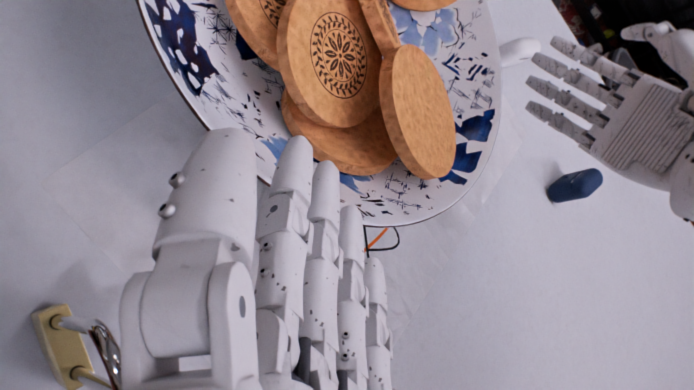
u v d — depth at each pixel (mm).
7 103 269
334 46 328
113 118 302
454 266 466
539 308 537
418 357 418
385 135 367
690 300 804
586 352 580
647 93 388
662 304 734
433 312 438
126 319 61
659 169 367
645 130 383
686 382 741
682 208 339
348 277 174
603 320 618
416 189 357
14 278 257
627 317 658
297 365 122
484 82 416
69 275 273
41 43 284
